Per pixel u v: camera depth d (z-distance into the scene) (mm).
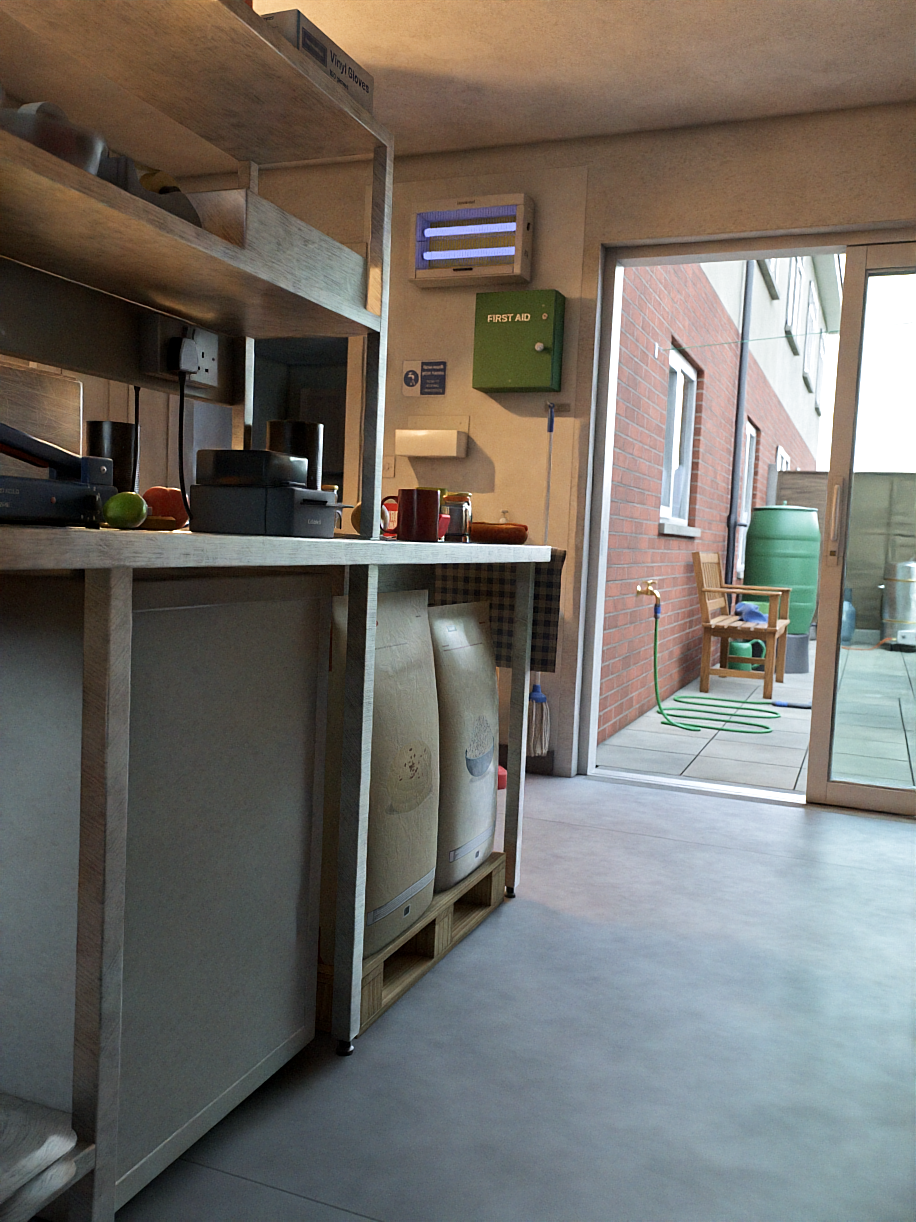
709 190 3707
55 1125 1168
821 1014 2061
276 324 1627
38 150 977
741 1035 1955
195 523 1610
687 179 3733
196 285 1391
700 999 2100
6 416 1370
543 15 2991
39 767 1276
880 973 2278
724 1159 1560
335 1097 1676
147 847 1331
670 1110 1685
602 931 2438
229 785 1494
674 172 3749
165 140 4095
